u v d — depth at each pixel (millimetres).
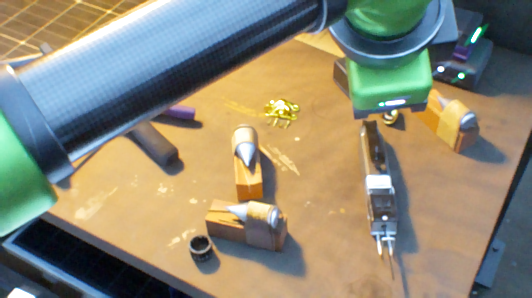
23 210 201
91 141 215
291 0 235
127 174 941
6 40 1093
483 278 1753
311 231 859
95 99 208
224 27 225
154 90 218
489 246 1613
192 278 810
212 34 223
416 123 1006
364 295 787
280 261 825
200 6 223
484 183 913
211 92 1072
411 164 943
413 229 857
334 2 243
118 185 926
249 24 229
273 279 806
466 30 1007
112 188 922
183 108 1000
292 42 1168
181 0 224
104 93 209
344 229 860
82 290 1484
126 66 211
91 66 208
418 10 311
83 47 212
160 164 955
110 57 210
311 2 241
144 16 220
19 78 204
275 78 1094
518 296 1719
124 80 211
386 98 362
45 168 204
